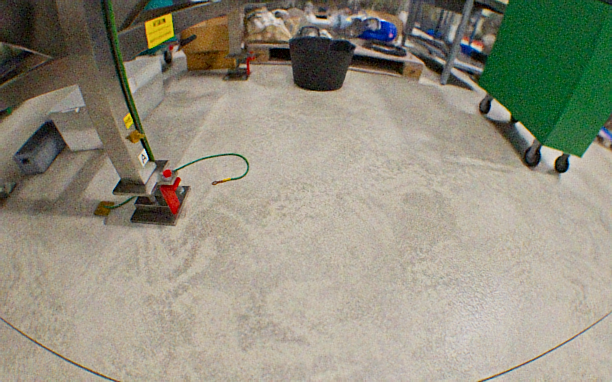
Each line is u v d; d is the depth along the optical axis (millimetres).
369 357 424
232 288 490
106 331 359
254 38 1300
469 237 657
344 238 613
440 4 1602
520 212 764
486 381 382
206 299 463
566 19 557
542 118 840
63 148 727
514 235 682
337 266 558
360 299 508
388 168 825
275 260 550
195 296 463
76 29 203
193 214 605
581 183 1039
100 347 332
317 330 454
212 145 810
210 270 510
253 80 1239
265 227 608
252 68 1380
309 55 1035
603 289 538
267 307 474
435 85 1579
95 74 272
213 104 1018
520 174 945
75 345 310
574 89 631
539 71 806
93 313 374
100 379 287
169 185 516
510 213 752
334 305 494
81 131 657
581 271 594
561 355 399
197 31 1142
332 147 868
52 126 723
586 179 1099
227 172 726
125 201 588
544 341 435
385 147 911
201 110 975
